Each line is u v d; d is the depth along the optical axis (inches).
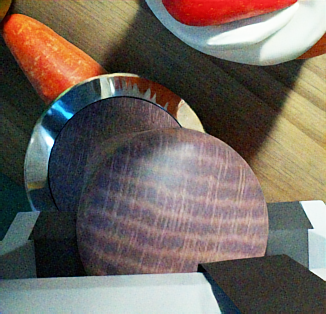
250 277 3.37
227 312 3.19
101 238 4.44
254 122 10.65
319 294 3.01
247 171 4.69
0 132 14.73
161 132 4.68
